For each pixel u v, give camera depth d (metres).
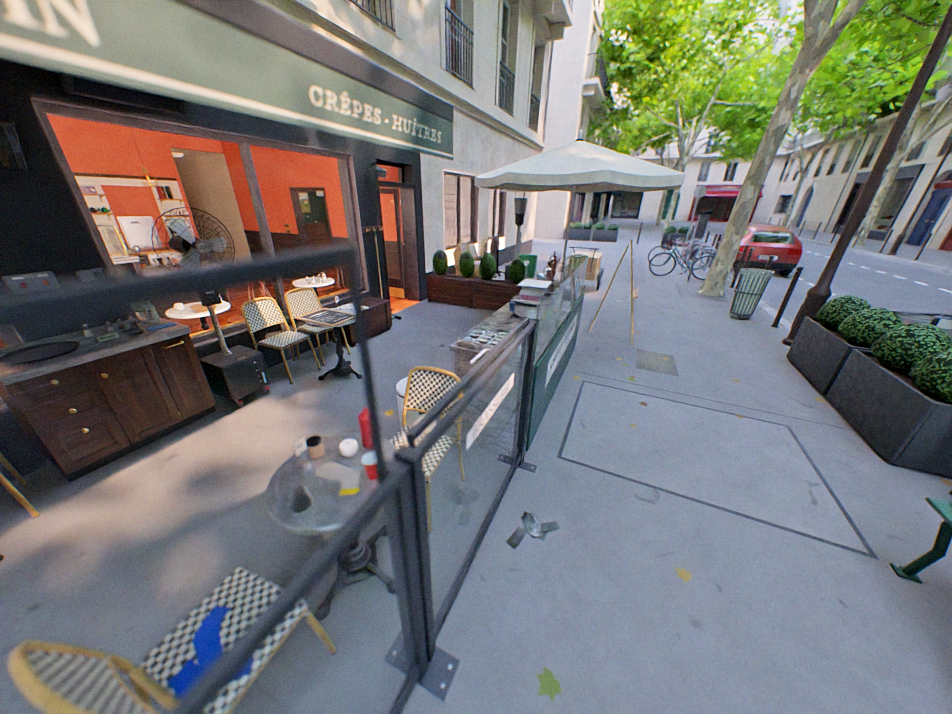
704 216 11.919
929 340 2.727
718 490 2.399
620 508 2.245
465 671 1.455
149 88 0.784
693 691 1.406
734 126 25.565
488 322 3.015
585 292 7.679
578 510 2.226
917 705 1.376
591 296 7.357
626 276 9.444
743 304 5.866
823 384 3.613
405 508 0.970
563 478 2.482
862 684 1.435
